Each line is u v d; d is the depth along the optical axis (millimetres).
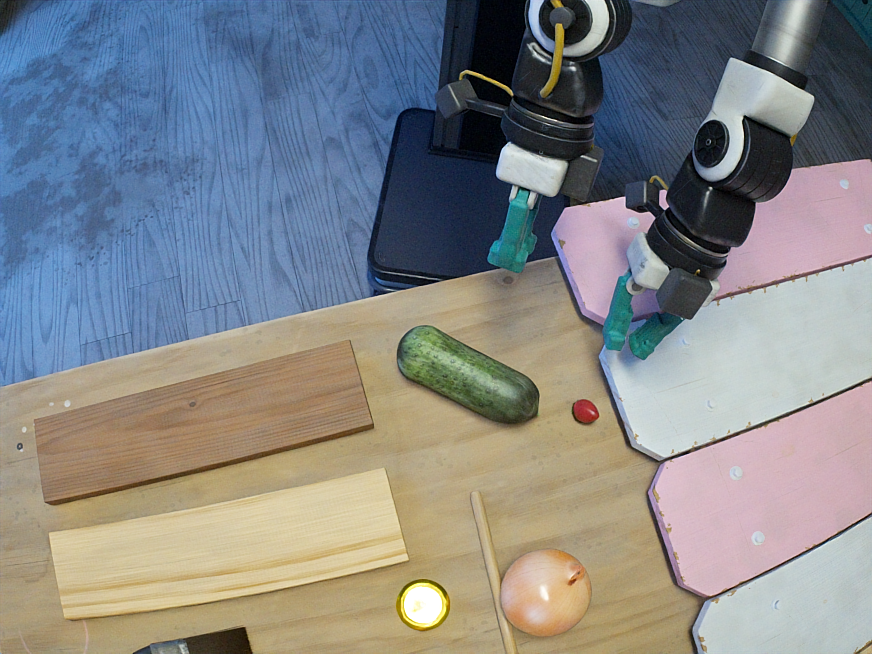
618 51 1960
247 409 616
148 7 1943
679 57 1978
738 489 596
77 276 1544
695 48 2006
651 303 668
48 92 1783
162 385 638
